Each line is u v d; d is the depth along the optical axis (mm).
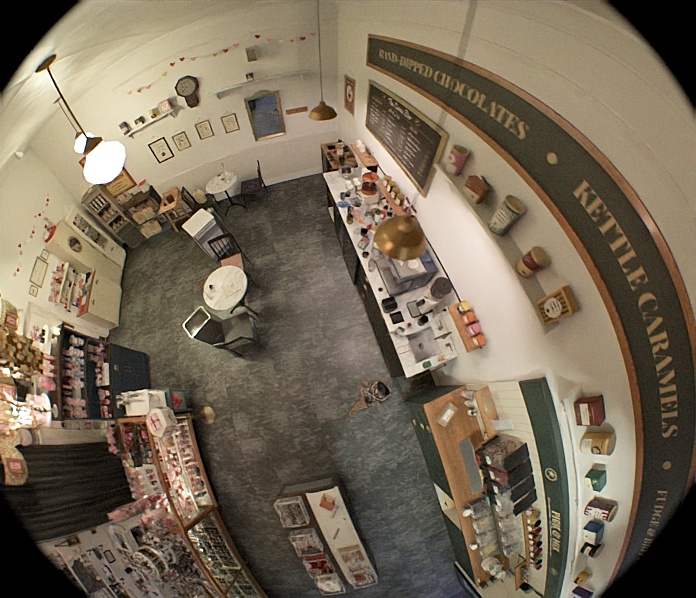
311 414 2774
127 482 1917
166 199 3552
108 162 645
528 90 594
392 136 2076
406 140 1872
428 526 2035
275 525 2052
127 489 1803
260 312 3338
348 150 3485
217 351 3077
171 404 2232
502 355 1516
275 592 1380
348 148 3501
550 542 589
